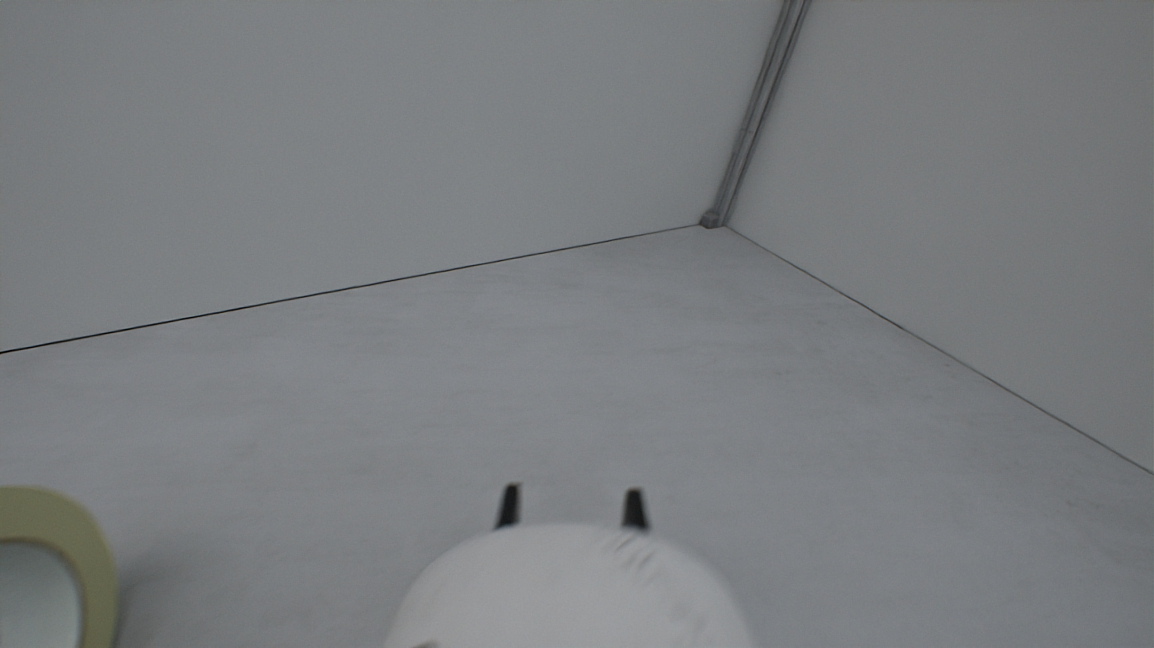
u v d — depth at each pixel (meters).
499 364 0.344
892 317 0.468
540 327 0.388
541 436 0.293
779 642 0.212
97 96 0.247
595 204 0.497
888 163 0.435
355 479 0.253
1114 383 0.340
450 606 0.070
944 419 0.355
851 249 0.487
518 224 0.457
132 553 0.209
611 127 0.445
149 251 0.304
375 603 0.205
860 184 0.462
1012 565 0.259
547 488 0.263
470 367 0.337
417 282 0.421
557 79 0.385
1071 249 0.342
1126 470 0.334
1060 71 0.324
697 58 0.450
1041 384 0.377
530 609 0.066
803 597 0.230
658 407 0.328
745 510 0.267
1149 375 0.323
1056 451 0.341
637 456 0.290
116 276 0.302
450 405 0.305
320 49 0.287
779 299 0.479
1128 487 0.320
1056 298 0.356
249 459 0.254
